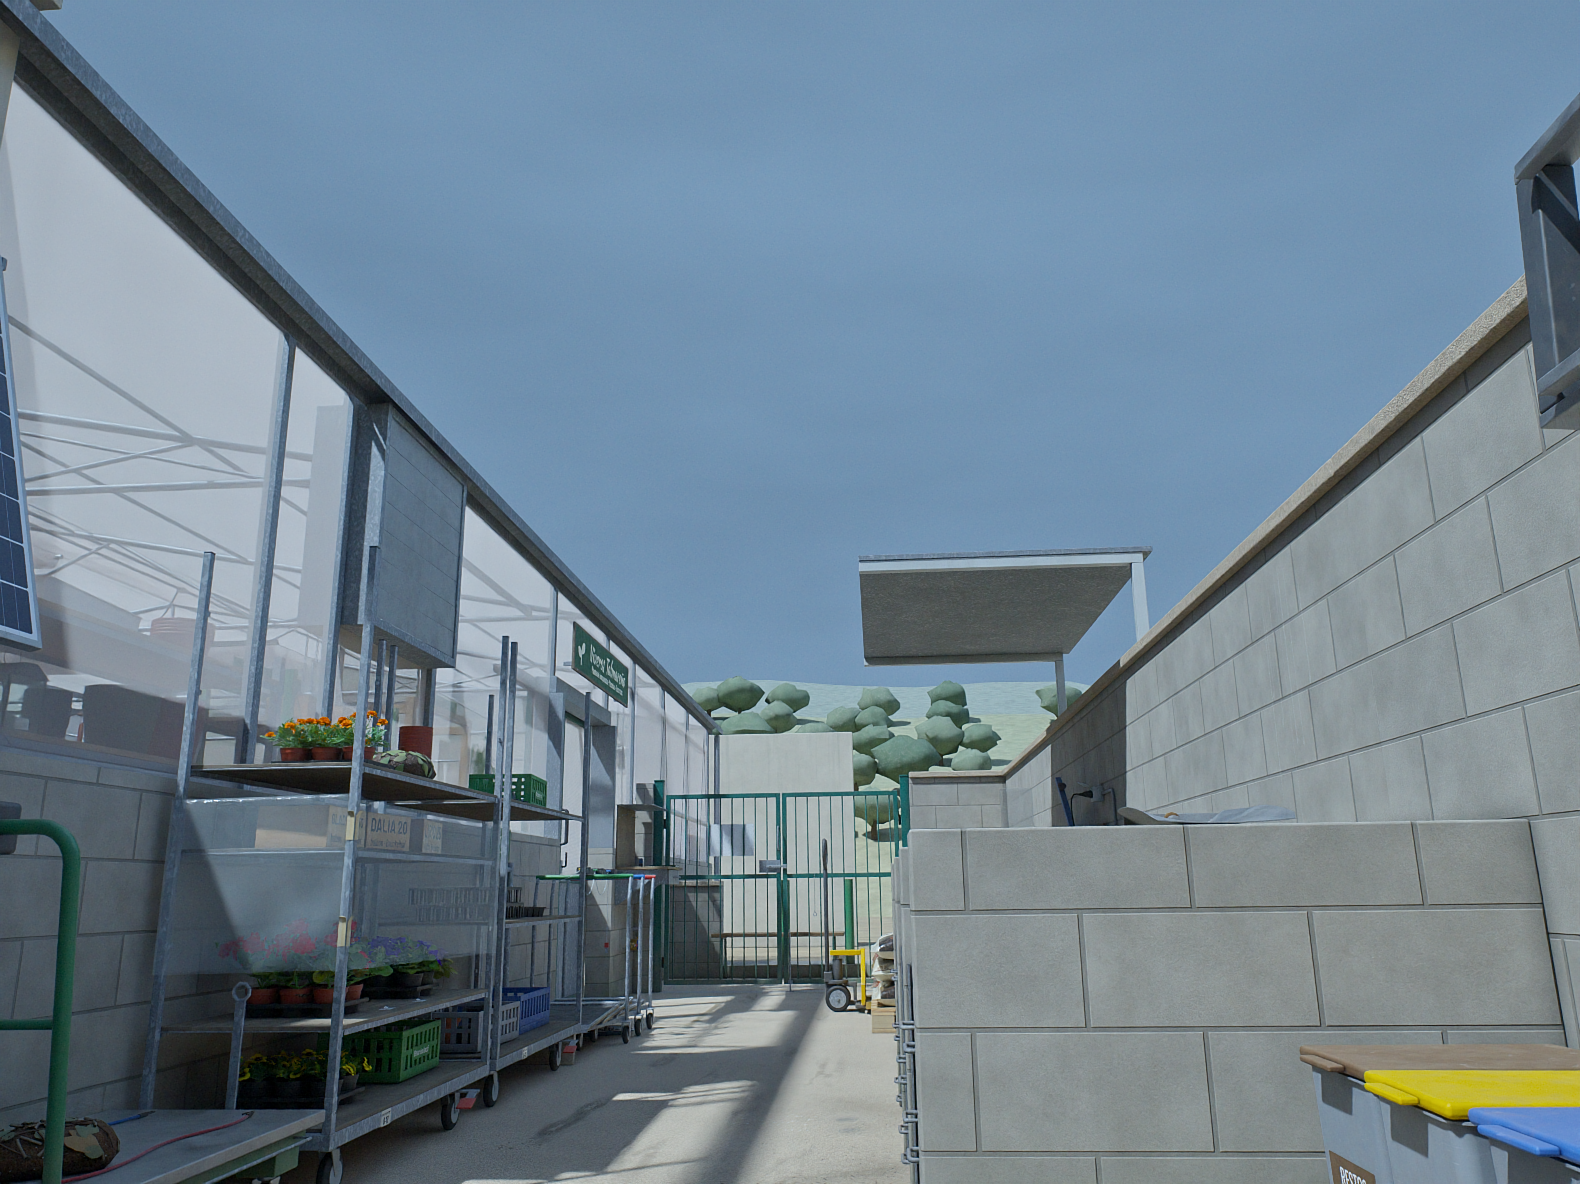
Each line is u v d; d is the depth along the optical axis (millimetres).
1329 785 2949
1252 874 2062
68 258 3279
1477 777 2225
